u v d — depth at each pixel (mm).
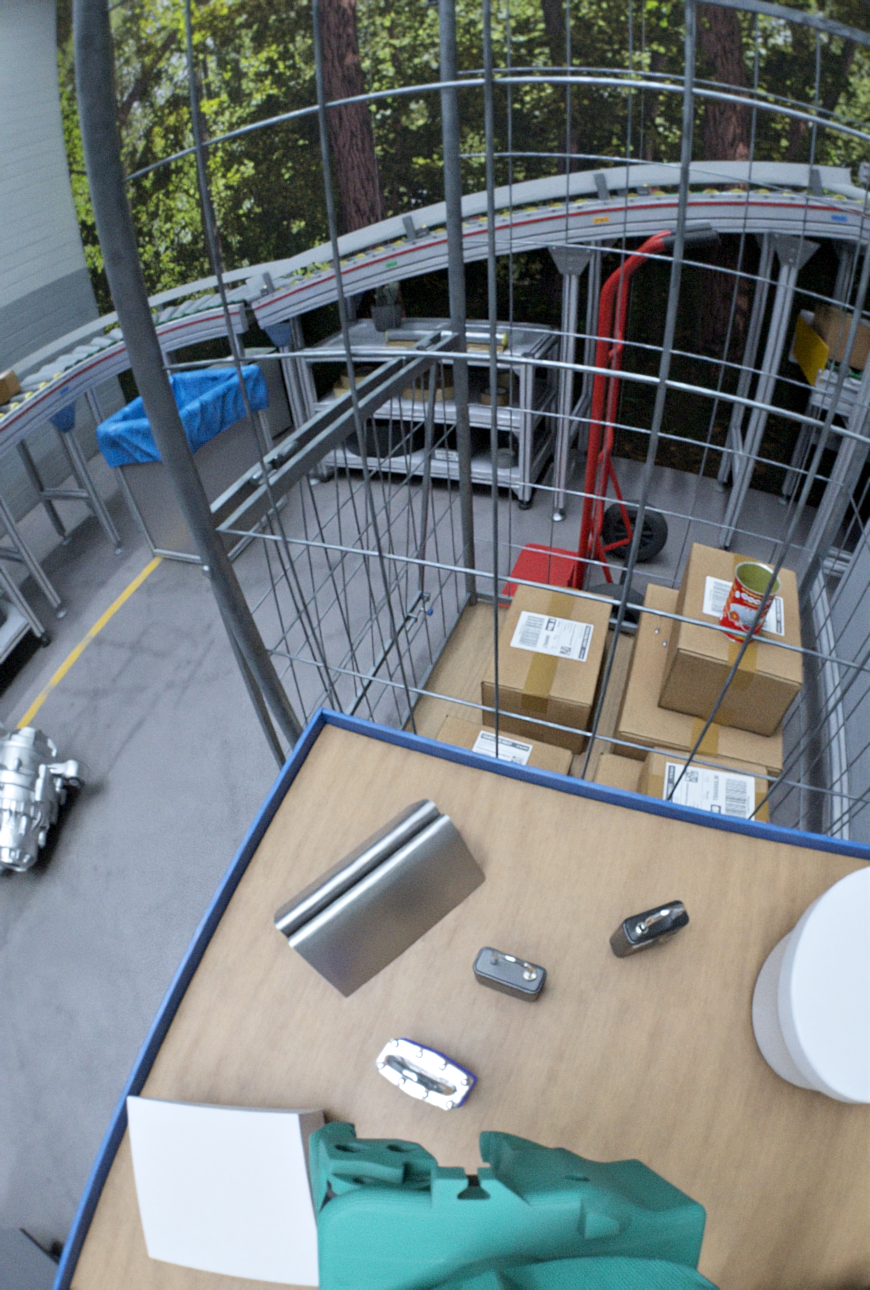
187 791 1314
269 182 1631
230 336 306
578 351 2010
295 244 1884
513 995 242
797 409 1843
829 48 621
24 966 945
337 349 1736
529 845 302
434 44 1036
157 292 2176
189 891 1139
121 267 260
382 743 347
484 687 1061
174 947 1045
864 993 173
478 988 251
